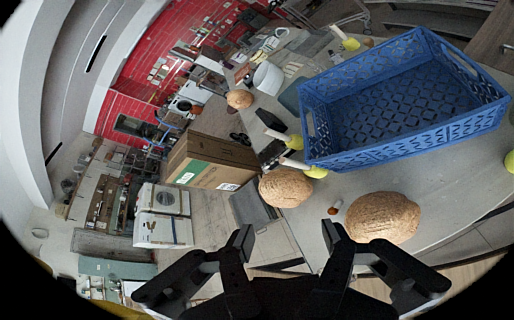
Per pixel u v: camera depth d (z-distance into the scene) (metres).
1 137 1.039
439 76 0.303
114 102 4.862
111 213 3.566
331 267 0.059
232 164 1.788
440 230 0.181
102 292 1.371
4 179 1.106
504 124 0.172
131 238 3.279
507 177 0.140
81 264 1.627
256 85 0.756
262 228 1.432
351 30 2.085
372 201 0.224
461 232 0.529
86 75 3.270
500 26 0.183
